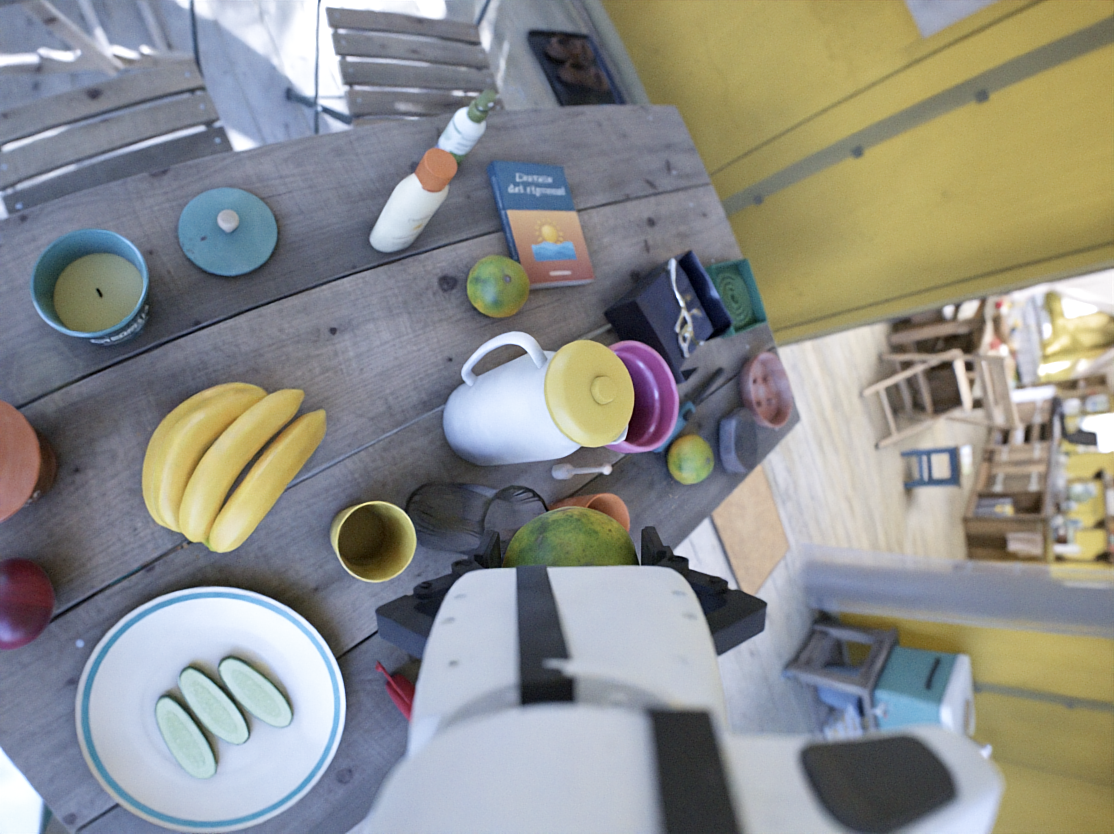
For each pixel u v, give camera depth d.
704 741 0.075
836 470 2.699
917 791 0.068
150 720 0.372
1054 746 1.692
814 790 0.071
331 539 0.470
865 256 1.595
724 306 0.803
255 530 0.456
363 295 0.540
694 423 0.845
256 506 0.385
